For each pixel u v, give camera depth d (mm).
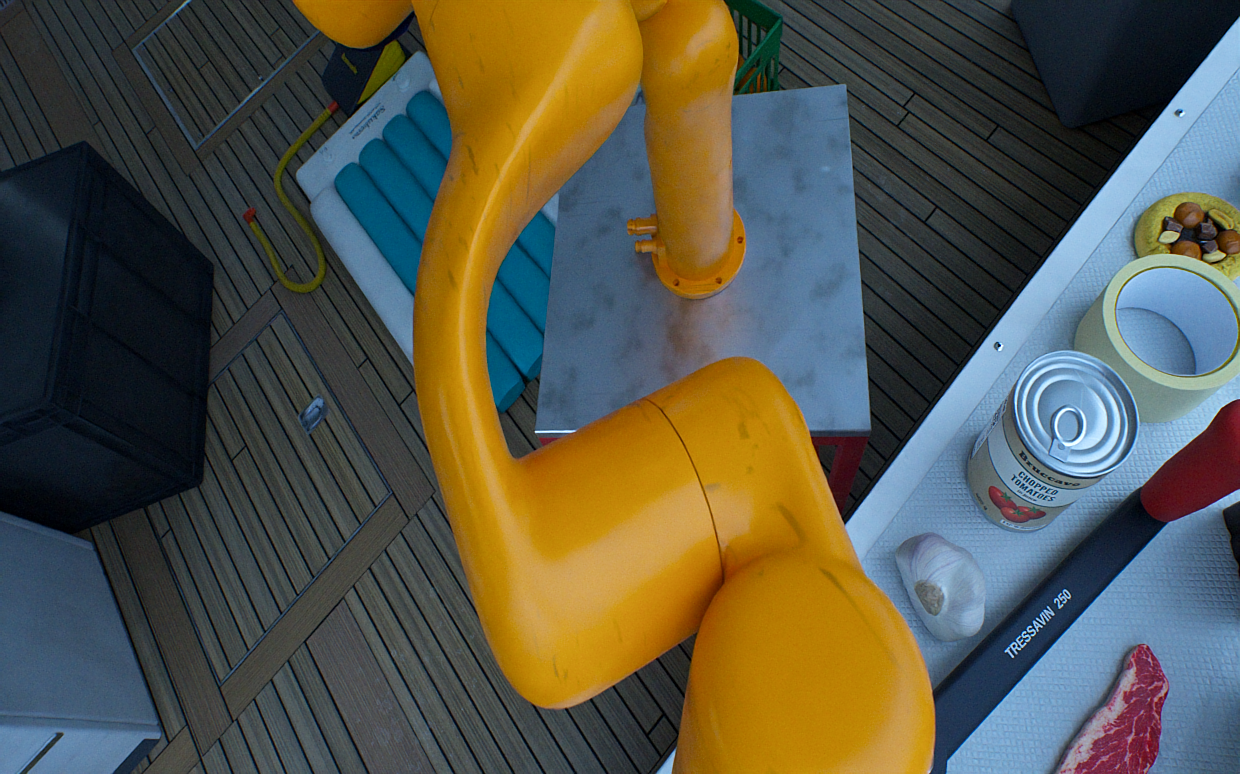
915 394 1449
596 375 823
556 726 1366
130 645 1621
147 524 1730
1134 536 489
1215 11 1375
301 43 2264
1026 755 478
